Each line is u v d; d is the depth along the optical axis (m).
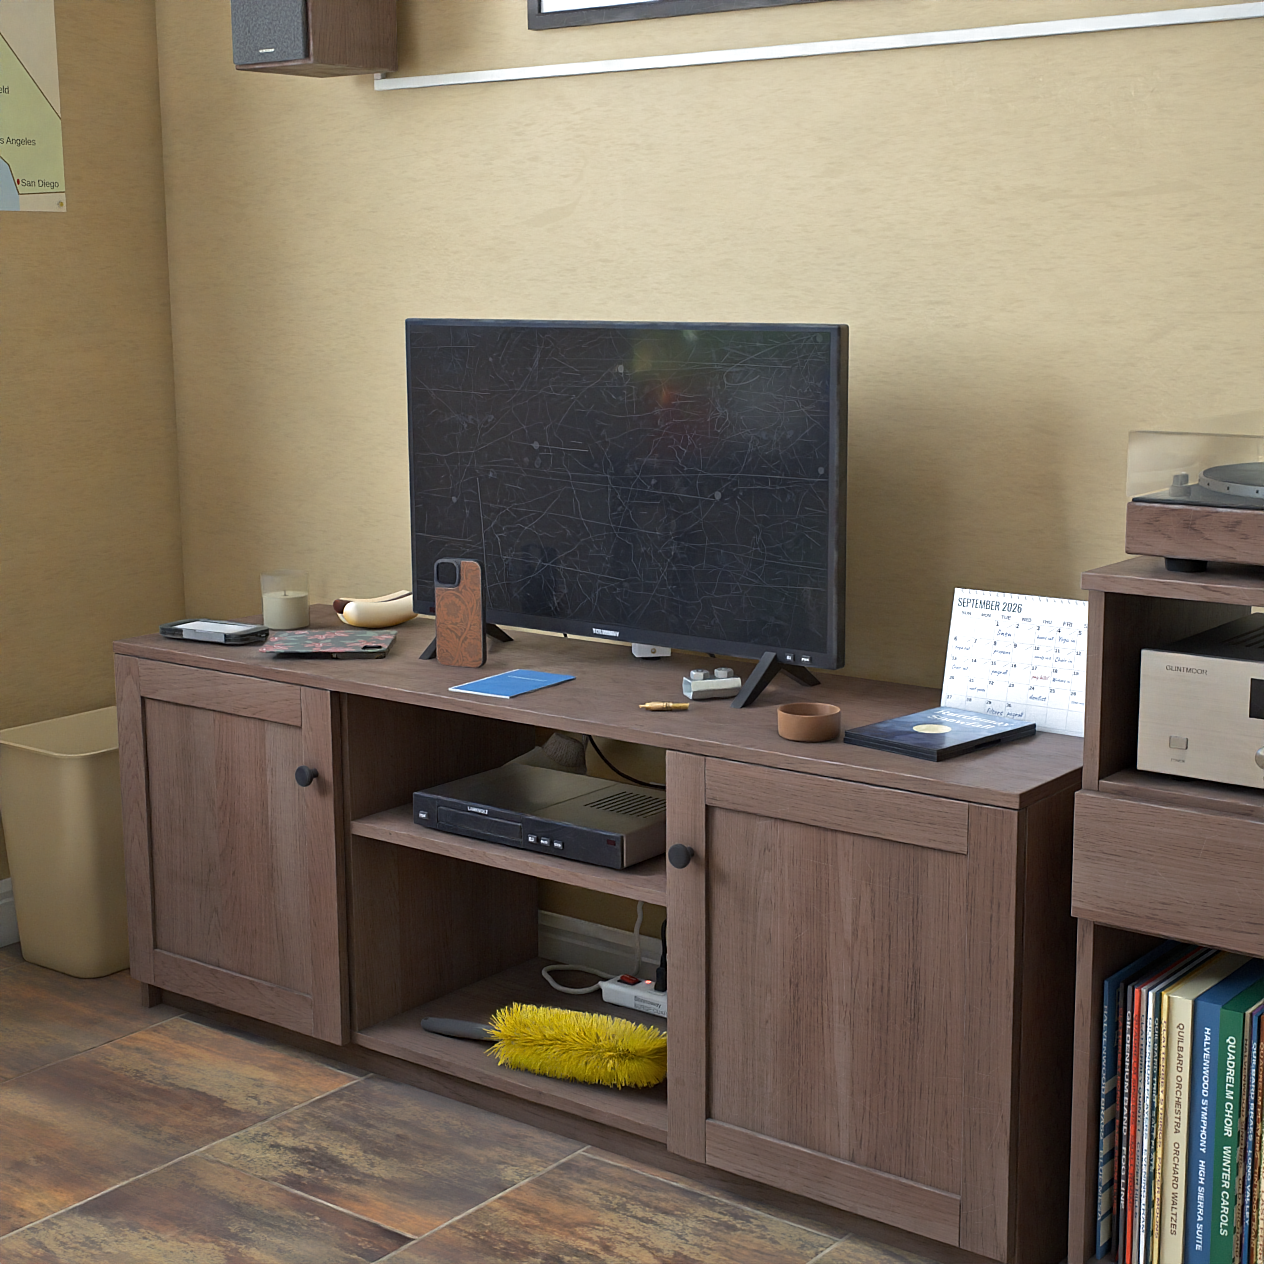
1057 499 2.590
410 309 3.238
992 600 2.455
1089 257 2.516
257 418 3.497
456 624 2.805
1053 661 2.402
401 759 2.868
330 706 2.762
